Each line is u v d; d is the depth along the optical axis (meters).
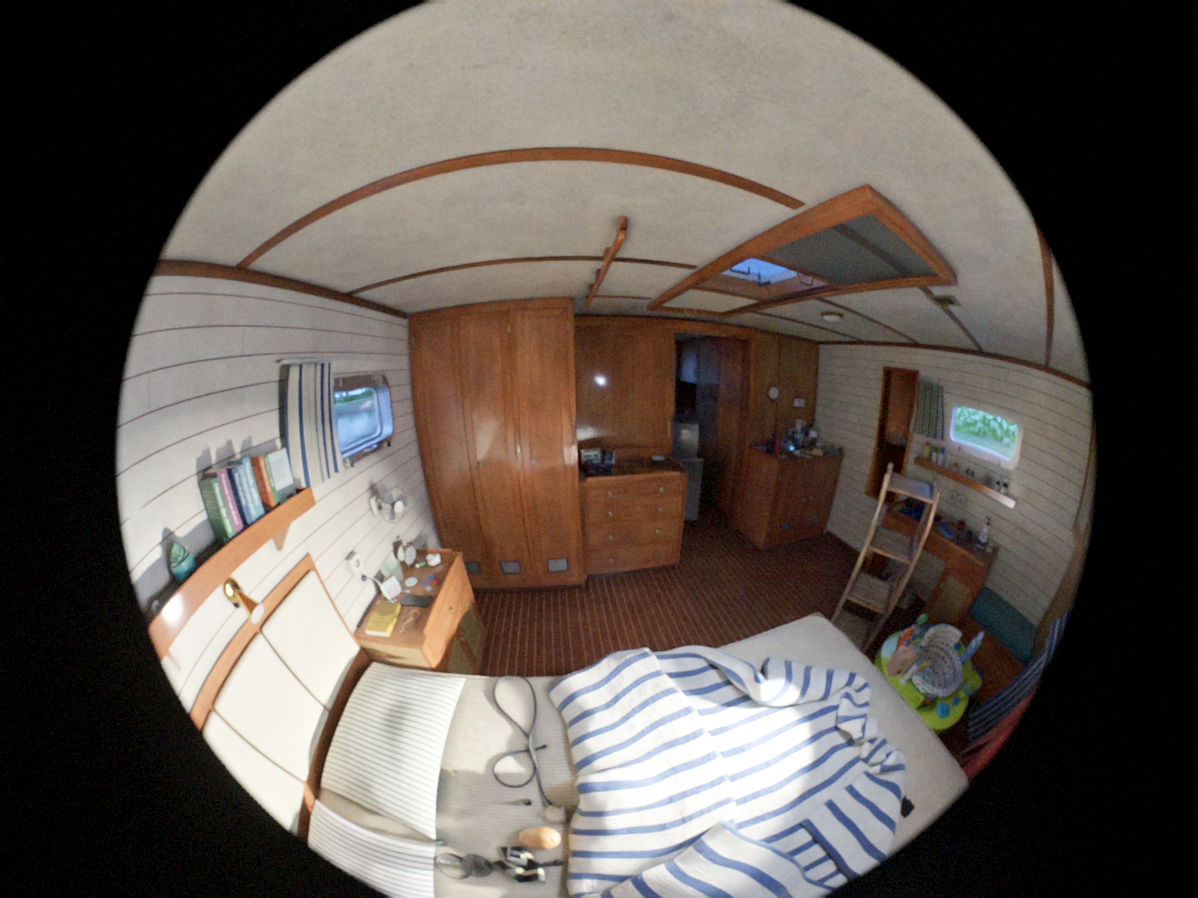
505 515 1.871
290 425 0.542
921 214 0.224
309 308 0.605
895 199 0.239
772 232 0.585
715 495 3.380
